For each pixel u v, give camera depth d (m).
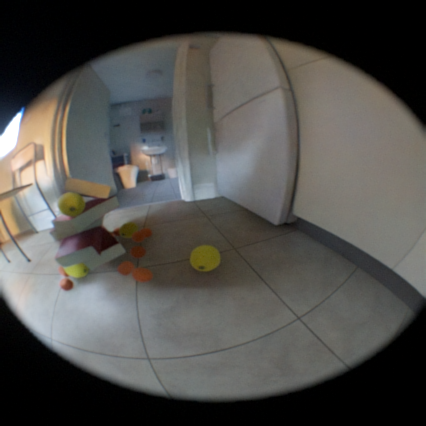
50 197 0.482
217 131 0.644
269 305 0.204
